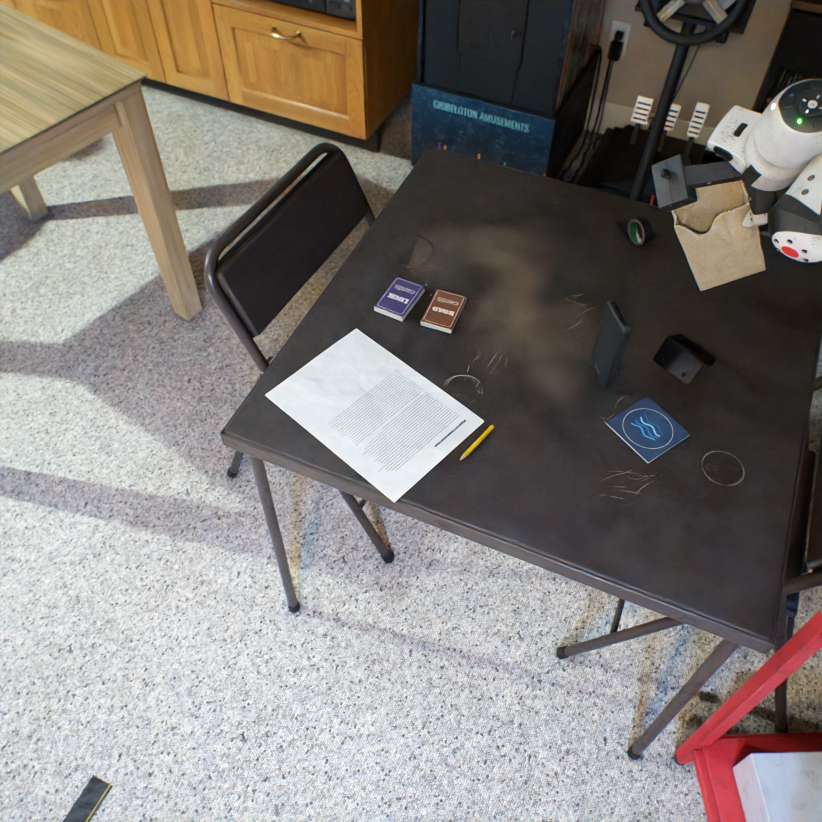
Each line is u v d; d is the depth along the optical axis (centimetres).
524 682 172.2
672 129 272.4
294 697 169.4
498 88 253.0
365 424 126.0
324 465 121.2
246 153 290.6
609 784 159.8
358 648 176.3
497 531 114.6
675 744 164.8
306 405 128.2
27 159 172.3
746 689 128.9
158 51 289.1
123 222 265.3
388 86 280.2
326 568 188.2
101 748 162.4
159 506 197.9
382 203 273.9
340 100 270.9
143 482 202.2
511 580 187.1
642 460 122.8
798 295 146.2
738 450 124.3
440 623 180.2
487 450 123.4
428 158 170.7
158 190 202.7
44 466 204.6
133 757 161.4
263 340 233.2
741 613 107.5
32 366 225.5
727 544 113.9
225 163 286.6
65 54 185.5
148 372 224.9
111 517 195.7
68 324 235.9
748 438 125.7
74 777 158.9
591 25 256.5
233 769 160.3
